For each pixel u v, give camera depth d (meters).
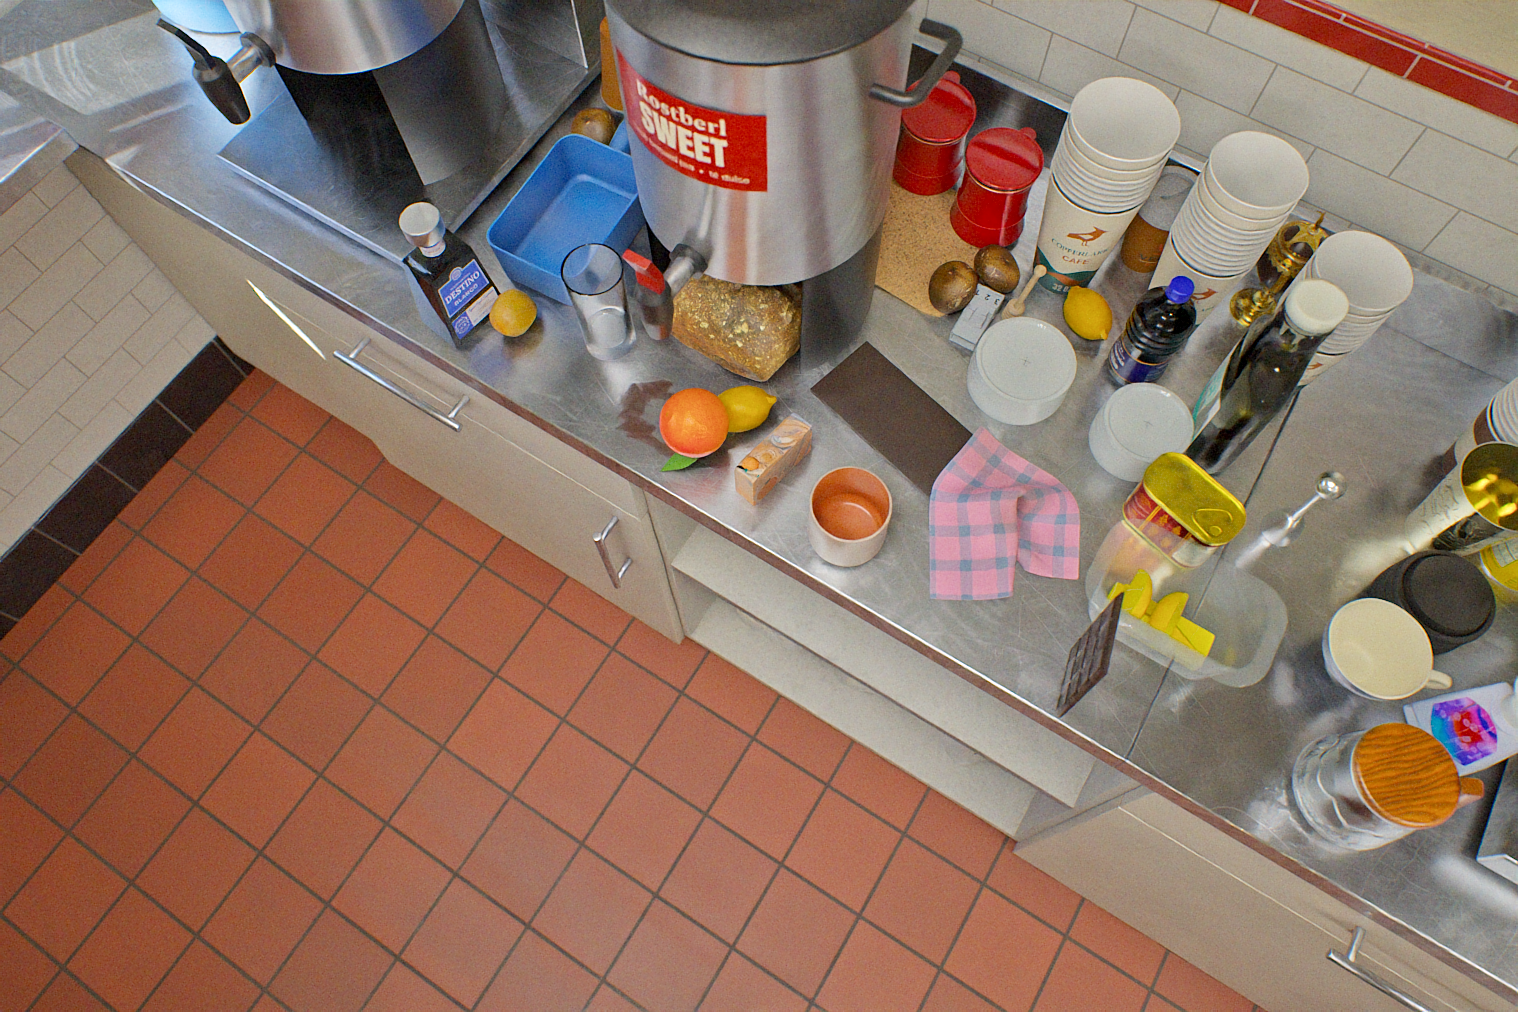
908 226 1.279
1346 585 1.091
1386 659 1.036
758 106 0.806
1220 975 1.612
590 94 1.373
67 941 1.779
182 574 2.049
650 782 1.882
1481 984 0.967
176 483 2.130
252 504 2.109
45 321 1.752
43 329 1.756
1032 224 1.283
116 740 1.918
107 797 1.876
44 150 1.285
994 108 1.286
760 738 1.913
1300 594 1.087
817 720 1.926
